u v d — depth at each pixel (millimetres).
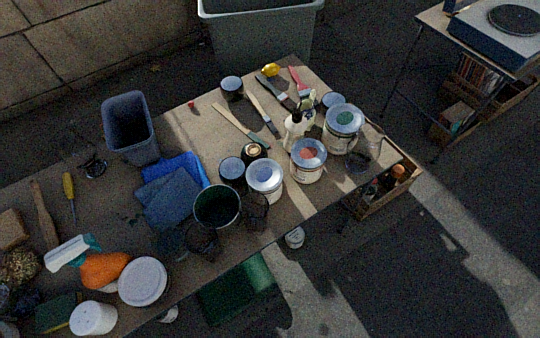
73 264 564
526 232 1513
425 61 2199
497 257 1457
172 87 2186
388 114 1956
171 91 2165
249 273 1414
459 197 1630
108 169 939
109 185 909
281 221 822
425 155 1779
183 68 2289
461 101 1755
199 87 2172
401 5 2576
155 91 2173
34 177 937
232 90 992
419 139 1841
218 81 2195
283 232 805
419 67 2170
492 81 1819
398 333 1311
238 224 797
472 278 1413
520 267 1428
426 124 1898
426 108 1967
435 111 1950
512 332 1293
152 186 866
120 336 694
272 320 1362
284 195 863
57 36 1893
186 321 1377
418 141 1834
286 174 899
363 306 1374
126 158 876
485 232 1523
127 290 649
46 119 2081
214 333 1346
